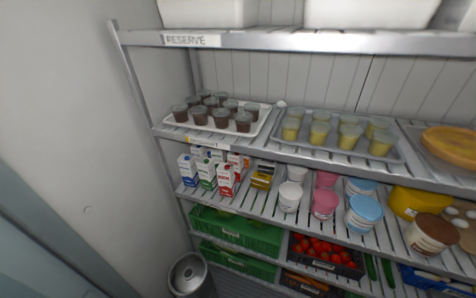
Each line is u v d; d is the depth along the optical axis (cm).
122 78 70.1
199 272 114.5
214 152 105.5
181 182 119.0
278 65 91.4
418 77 76.4
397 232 82.7
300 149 65.9
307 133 74.0
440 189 53.4
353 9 45.6
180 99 103.6
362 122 81.0
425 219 73.7
